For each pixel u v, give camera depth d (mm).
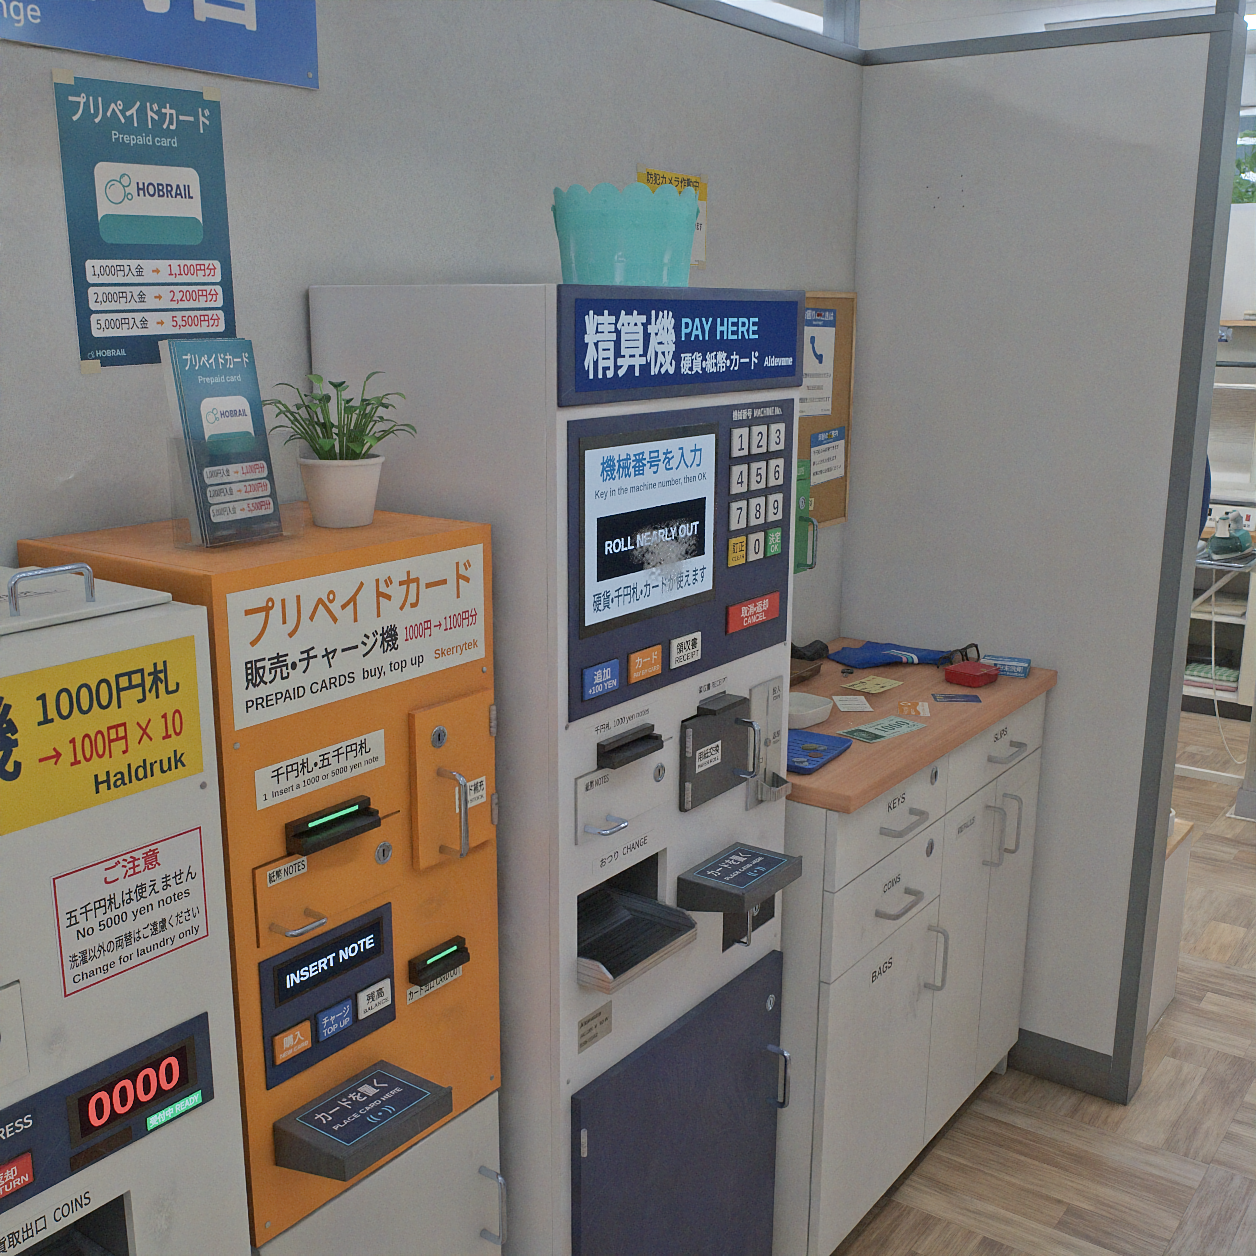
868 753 2224
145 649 1162
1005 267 2675
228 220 1594
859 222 2834
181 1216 1280
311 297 1688
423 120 1821
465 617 1530
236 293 1619
